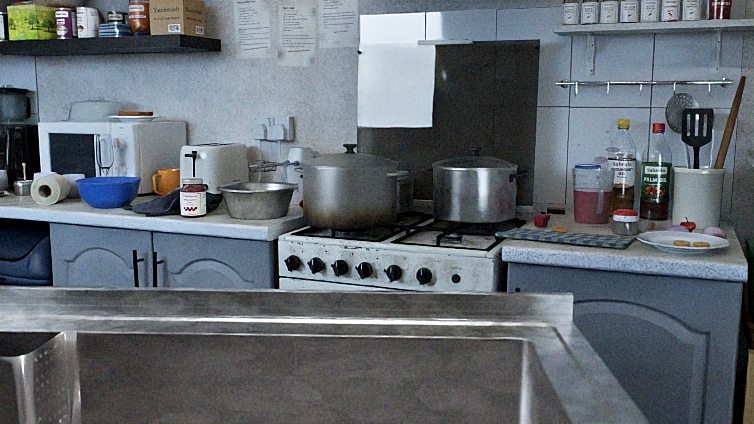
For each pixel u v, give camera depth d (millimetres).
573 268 1696
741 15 2000
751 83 2014
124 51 2677
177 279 2149
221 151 2434
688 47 2061
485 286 1761
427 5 2337
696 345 1616
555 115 2228
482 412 1346
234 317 1427
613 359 1689
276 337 1340
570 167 2232
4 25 2762
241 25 2608
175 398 1365
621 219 1845
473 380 1337
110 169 2543
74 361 1361
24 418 1233
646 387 1668
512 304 1410
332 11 2465
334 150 2533
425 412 1350
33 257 2387
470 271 1770
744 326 1947
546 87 2227
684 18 1977
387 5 2389
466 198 2010
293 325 1394
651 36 2094
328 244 1912
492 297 1409
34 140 2753
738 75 2022
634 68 2123
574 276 1697
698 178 1913
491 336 1331
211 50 2615
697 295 1599
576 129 2210
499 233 1807
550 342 1299
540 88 2234
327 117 2527
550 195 2266
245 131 2662
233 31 2625
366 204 1905
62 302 1445
